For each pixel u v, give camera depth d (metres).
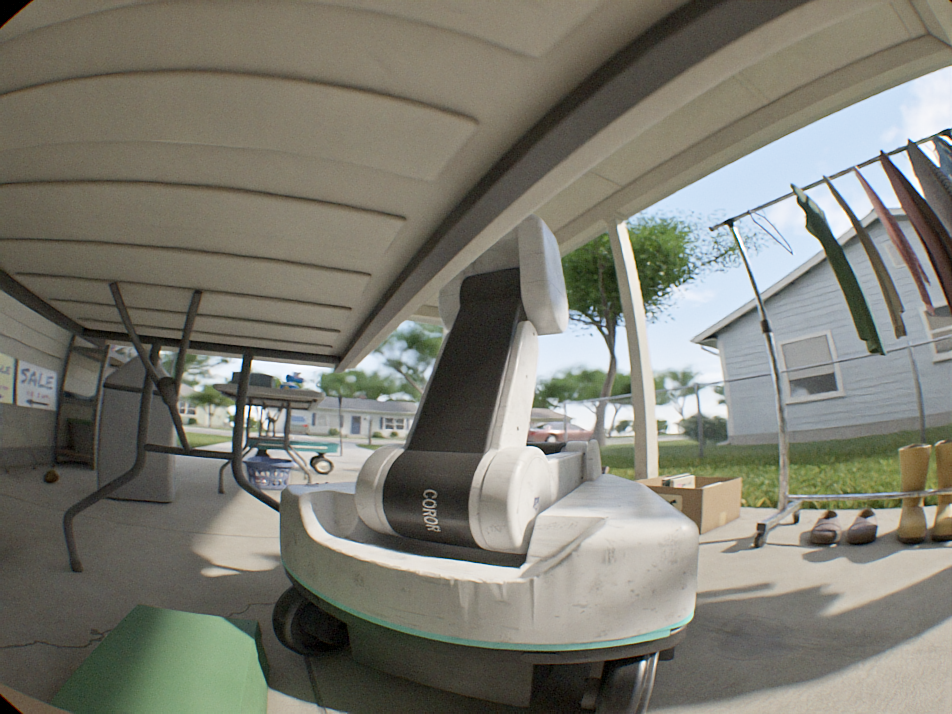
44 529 0.444
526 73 0.139
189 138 0.148
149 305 0.448
